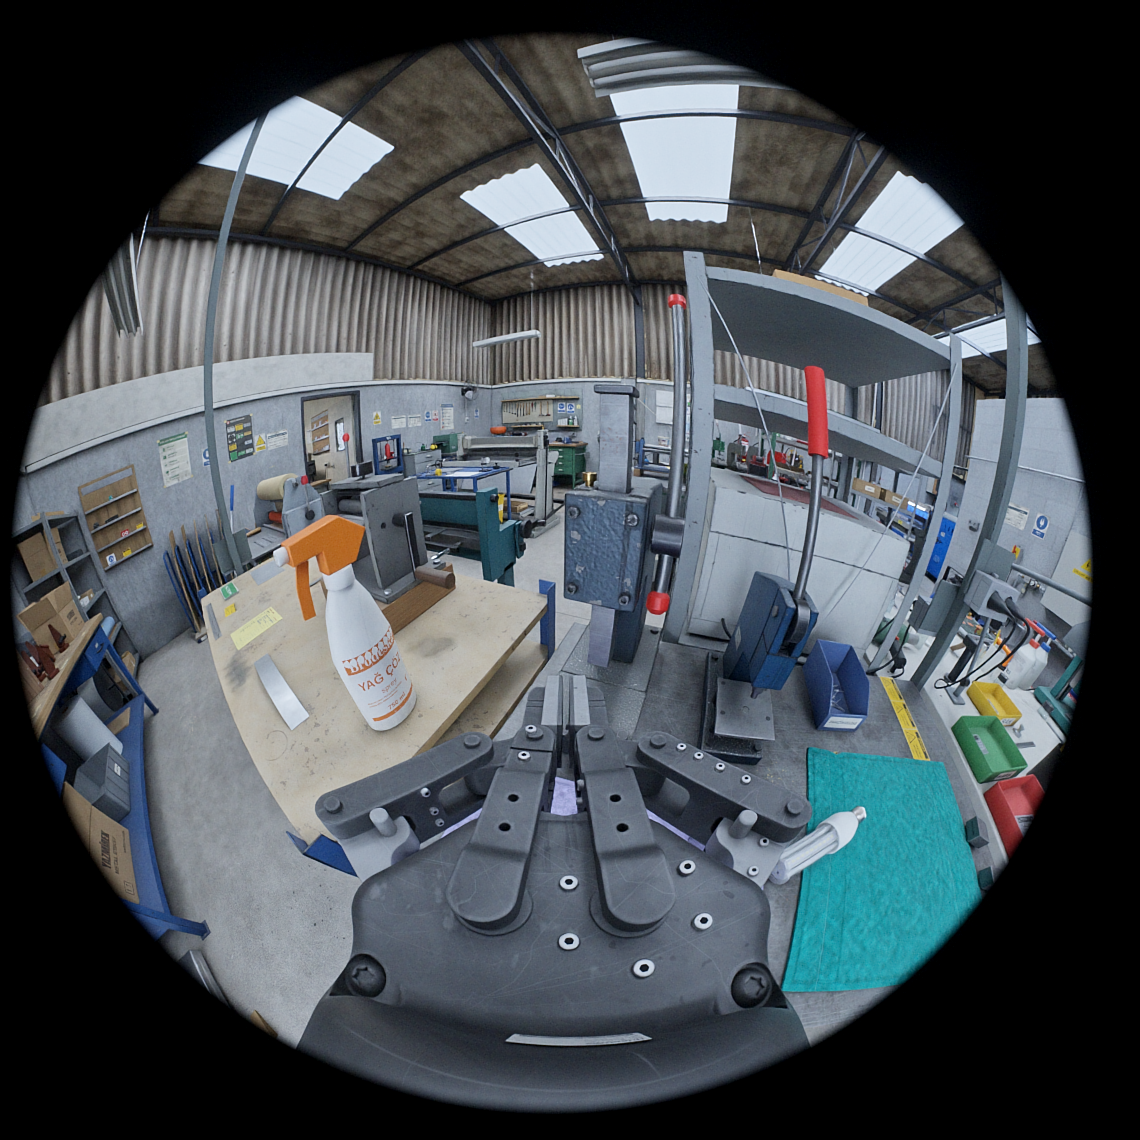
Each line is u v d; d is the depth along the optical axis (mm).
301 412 2479
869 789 175
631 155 751
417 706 360
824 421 187
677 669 491
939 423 1813
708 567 538
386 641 302
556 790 302
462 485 3801
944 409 1584
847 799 182
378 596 477
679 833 230
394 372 3669
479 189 1295
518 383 5625
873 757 215
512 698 543
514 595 622
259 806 593
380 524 462
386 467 3902
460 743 80
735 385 4057
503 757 81
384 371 3499
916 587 289
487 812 50
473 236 2225
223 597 557
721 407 463
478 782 77
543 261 3117
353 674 266
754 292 271
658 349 4366
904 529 2246
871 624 394
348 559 253
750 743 309
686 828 60
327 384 2640
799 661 488
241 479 1988
